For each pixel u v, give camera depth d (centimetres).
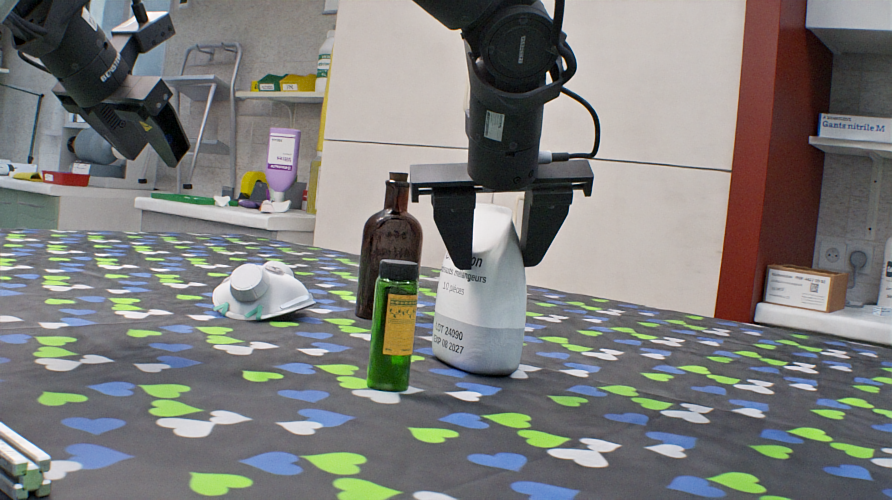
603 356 92.9
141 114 71.1
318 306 107.8
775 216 180.8
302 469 47.3
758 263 174.6
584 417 65.5
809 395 81.0
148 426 51.3
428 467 50.1
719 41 178.6
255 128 344.2
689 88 183.2
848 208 210.2
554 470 51.7
